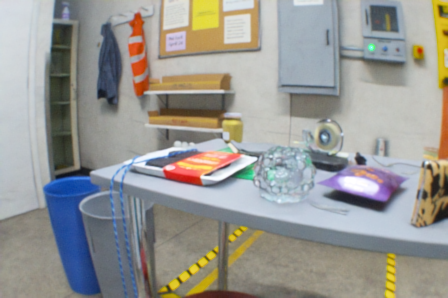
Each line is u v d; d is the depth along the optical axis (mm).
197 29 2072
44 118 2098
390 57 1329
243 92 1983
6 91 1751
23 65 1845
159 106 2393
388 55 1333
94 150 2981
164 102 2358
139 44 2216
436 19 1195
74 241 1090
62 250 1107
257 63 1893
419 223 303
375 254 1489
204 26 2037
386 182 398
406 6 1295
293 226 363
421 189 302
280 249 1663
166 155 633
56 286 1176
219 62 2039
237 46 1933
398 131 1482
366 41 1385
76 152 3093
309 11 1510
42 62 1994
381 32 1318
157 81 2282
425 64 1313
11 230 1661
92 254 951
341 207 400
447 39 1184
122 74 2576
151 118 2251
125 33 2486
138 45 2212
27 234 1650
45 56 2006
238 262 1535
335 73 1520
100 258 922
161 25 2241
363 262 1425
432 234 281
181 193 470
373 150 1585
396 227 317
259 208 408
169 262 1523
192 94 2203
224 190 487
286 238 1799
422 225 301
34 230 1724
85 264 1128
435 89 1306
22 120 1916
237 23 1900
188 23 2104
